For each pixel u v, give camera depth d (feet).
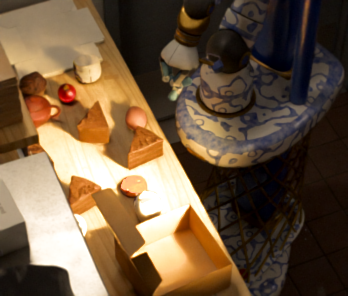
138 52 11.822
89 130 8.639
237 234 10.708
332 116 13.027
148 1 11.274
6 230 4.721
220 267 7.828
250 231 10.735
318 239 11.724
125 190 8.393
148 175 8.537
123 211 7.038
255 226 10.771
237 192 10.667
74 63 9.081
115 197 7.118
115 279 7.841
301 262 11.512
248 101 8.592
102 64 9.421
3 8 10.070
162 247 8.031
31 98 8.707
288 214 10.426
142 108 9.051
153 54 11.946
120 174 8.543
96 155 8.681
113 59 9.468
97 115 8.695
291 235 10.647
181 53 7.574
